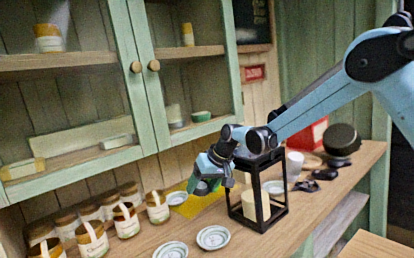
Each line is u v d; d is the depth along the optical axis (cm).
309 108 38.6
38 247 60.3
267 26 141.3
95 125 75.2
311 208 75.3
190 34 80.4
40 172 51.9
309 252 78.2
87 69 63.8
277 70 153.9
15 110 69.2
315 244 103.7
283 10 145.0
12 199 46.0
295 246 63.6
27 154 72.1
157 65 59.6
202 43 93.9
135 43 59.3
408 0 123.3
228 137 54.7
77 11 77.1
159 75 98.6
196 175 61.4
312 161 108.2
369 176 134.3
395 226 157.0
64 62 51.4
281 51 149.5
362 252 51.6
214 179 68.1
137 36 59.0
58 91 77.3
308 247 77.3
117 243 72.7
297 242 64.1
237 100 85.4
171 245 65.7
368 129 128.2
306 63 143.6
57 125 76.5
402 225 153.7
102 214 81.8
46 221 71.6
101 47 82.9
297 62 147.7
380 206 130.6
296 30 142.7
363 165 98.7
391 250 51.0
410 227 150.7
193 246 66.4
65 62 51.5
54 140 68.0
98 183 86.7
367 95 124.2
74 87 78.7
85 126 73.2
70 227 73.9
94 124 74.9
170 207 88.5
